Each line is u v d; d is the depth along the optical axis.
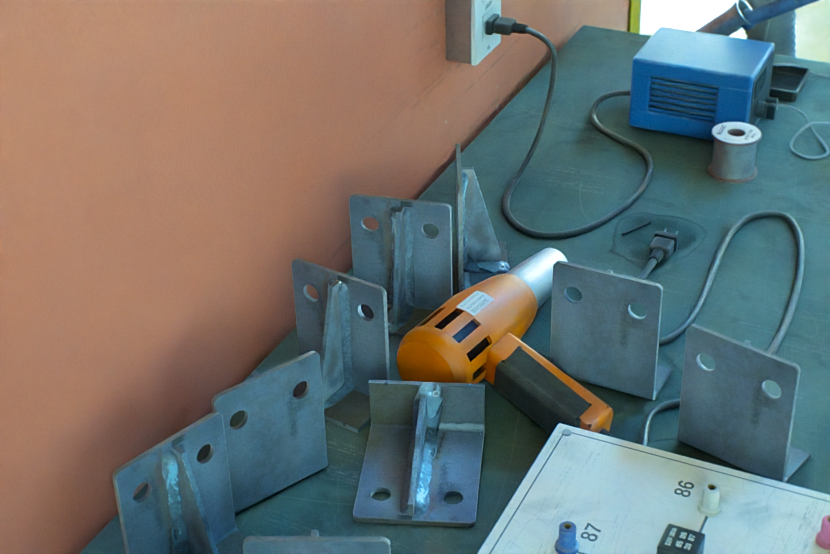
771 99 1.739
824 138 1.721
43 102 1.007
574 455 1.162
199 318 1.266
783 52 2.125
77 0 1.017
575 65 1.918
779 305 1.420
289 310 1.422
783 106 1.738
